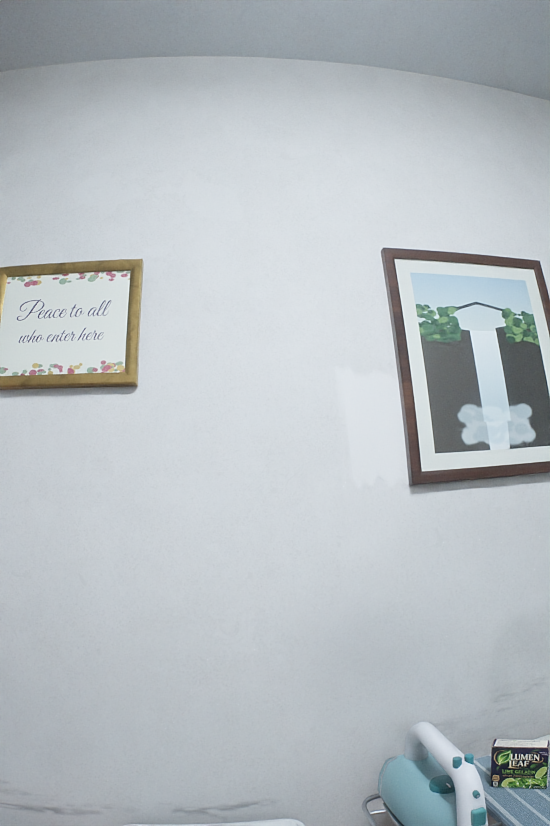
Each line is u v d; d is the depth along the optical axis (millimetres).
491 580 805
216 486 800
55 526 754
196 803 657
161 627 732
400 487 832
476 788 432
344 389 865
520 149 1085
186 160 960
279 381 857
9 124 950
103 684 697
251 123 1004
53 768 645
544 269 990
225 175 958
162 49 1019
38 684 682
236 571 769
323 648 749
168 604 743
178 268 893
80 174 928
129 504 777
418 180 1010
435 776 535
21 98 973
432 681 749
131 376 812
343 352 883
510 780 548
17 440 782
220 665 726
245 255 913
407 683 745
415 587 790
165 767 670
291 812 667
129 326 836
